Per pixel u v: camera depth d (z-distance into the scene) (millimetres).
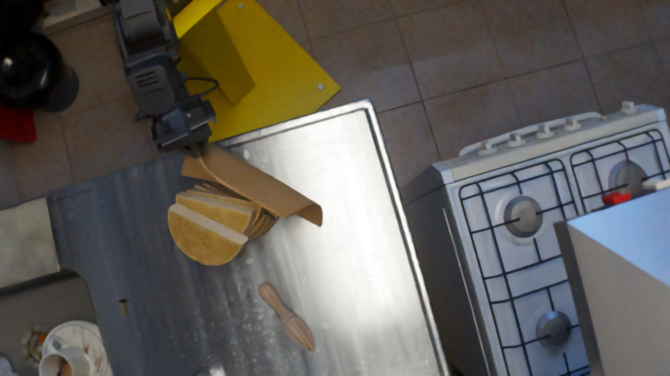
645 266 445
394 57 2038
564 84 2027
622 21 2043
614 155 1165
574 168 1164
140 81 818
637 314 450
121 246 1134
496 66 2033
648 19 2044
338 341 1118
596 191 1160
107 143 2025
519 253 1152
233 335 1120
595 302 475
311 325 1120
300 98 2015
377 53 2039
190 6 1216
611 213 481
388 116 2023
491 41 2040
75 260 1132
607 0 2050
